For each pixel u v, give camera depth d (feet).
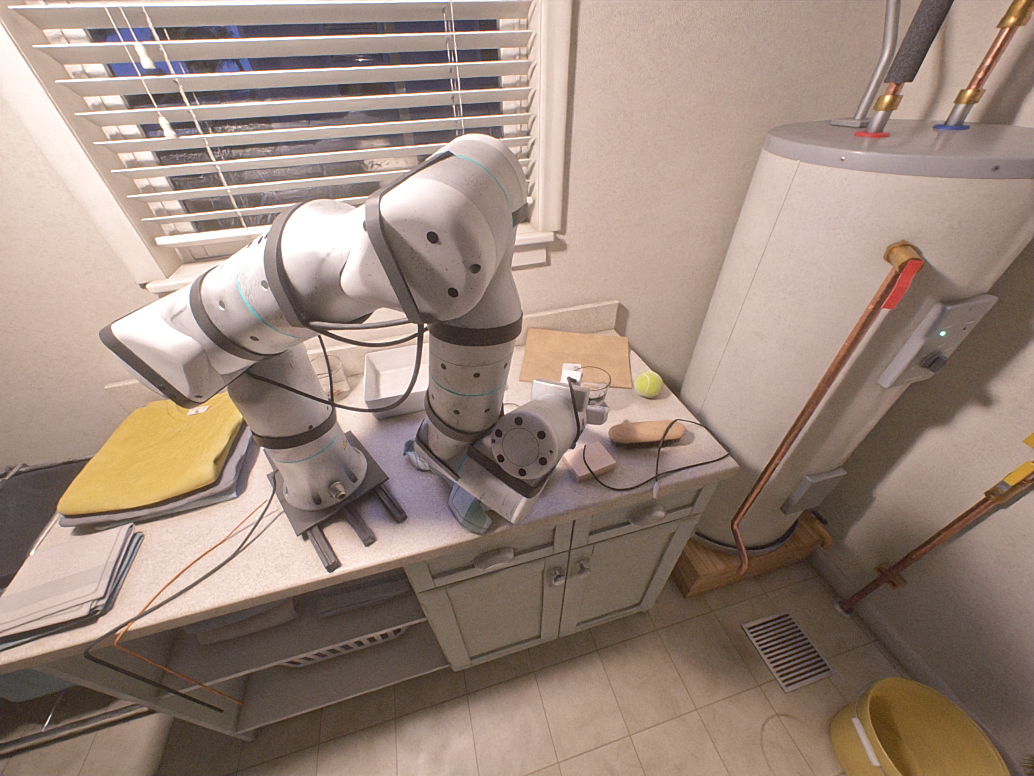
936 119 3.062
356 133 2.635
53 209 2.346
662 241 3.585
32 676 3.256
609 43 2.547
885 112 2.311
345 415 3.113
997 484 3.010
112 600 2.044
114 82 2.149
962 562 3.458
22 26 1.974
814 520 4.184
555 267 3.466
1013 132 2.327
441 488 2.538
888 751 3.608
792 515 4.021
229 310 1.195
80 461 3.204
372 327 1.029
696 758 3.630
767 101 3.042
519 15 2.480
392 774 3.620
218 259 2.969
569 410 1.955
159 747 3.825
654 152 3.062
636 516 2.720
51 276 2.550
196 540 2.314
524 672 4.191
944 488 3.480
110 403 3.187
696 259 3.812
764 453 3.457
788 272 2.656
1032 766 3.066
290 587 2.097
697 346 3.854
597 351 3.624
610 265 3.601
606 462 2.565
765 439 3.371
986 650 3.414
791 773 3.532
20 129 2.107
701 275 3.953
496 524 2.325
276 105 2.383
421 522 2.353
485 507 2.288
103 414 3.230
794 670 4.115
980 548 3.316
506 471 1.752
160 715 4.018
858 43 2.949
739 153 3.248
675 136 3.027
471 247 0.839
